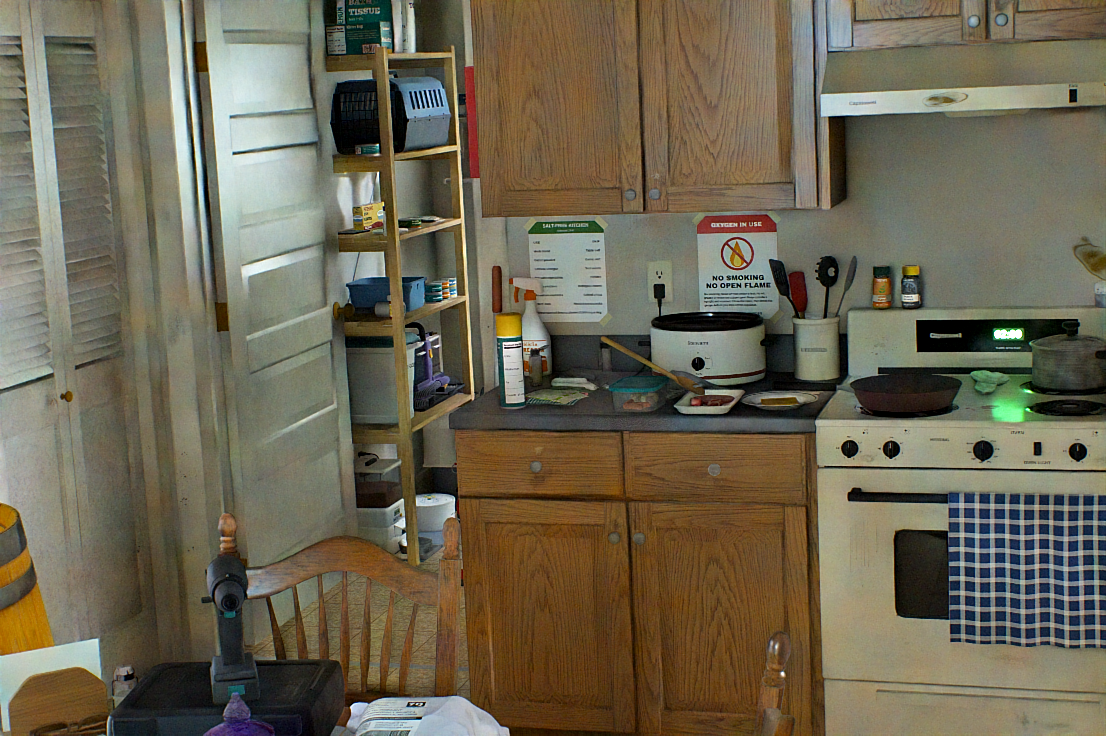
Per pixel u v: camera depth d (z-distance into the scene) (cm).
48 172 491.8
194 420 538.3
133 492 536.2
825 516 422.2
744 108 445.4
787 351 483.2
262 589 318.8
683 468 434.1
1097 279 459.6
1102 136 453.3
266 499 573.9
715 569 436.4
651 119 452.3
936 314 465.0
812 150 442.3
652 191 452.7
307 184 605.6
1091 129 453.8
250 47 563.6
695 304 490.3
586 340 498.6
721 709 442.8
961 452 411.5
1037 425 404.3
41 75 488.6
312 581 608.2
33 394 485.0
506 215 469.5
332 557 316.9
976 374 456.0
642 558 441.0
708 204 451.9
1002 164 461.3
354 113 674.9
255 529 565.4
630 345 495.2
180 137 527.3
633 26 449.6
